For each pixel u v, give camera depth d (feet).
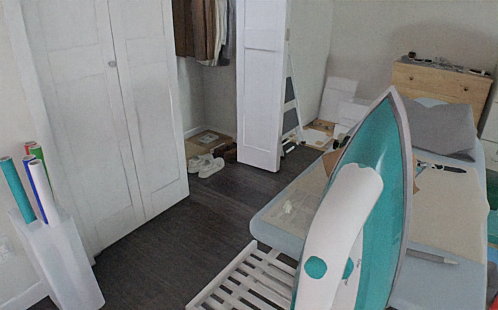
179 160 6.171
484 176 2.085
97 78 4.258
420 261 1.372
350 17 9.750
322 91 11.256
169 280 4.736
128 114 4.860
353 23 9.772
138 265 4.983
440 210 1.719
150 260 5.093
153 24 4.749
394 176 0.843
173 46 5.192
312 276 0.696
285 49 6.331
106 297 4.383
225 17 6.672
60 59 3.718
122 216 5.366
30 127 3.556
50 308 4.120
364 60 10.043
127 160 5.110
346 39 10.119
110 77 4.402
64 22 3.626
